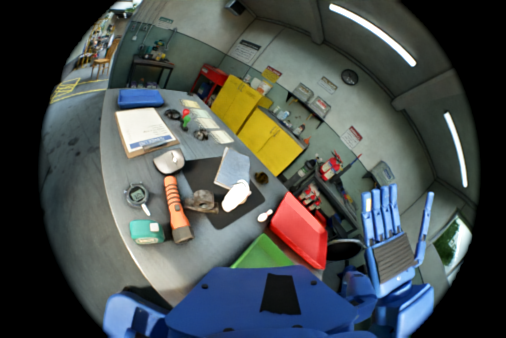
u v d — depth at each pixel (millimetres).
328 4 503
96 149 651
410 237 1020
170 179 320
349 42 1022
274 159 2057
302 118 2187
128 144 299
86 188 441
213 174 488
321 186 1800
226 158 600
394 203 134
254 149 2177
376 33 446
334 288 1381
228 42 2134
